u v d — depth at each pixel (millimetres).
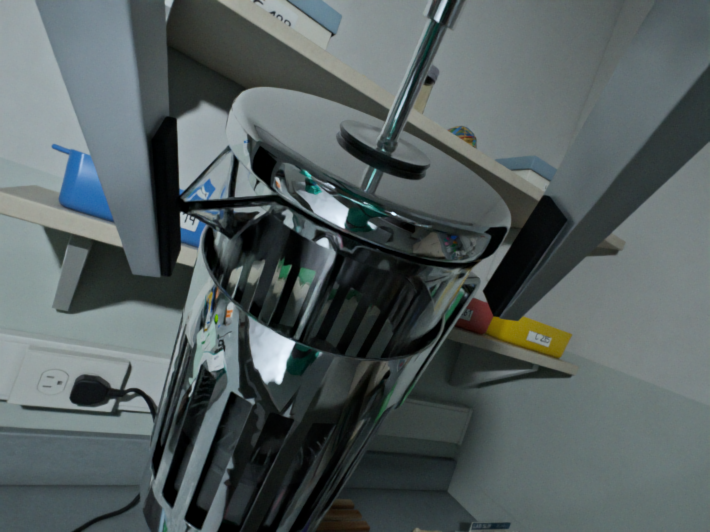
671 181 832
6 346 564
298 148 83
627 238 867
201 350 109
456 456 1054
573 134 1045
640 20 990
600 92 1019
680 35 73
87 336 630
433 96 837
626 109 82
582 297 906
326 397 104
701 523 661
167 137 75
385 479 937
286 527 138
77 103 65
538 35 936
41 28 546
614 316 844
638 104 79
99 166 73
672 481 702
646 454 740
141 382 649
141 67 64
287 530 139
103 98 65
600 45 1034
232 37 500
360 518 777
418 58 97
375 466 916
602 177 85
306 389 102
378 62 768
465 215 90
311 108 113
